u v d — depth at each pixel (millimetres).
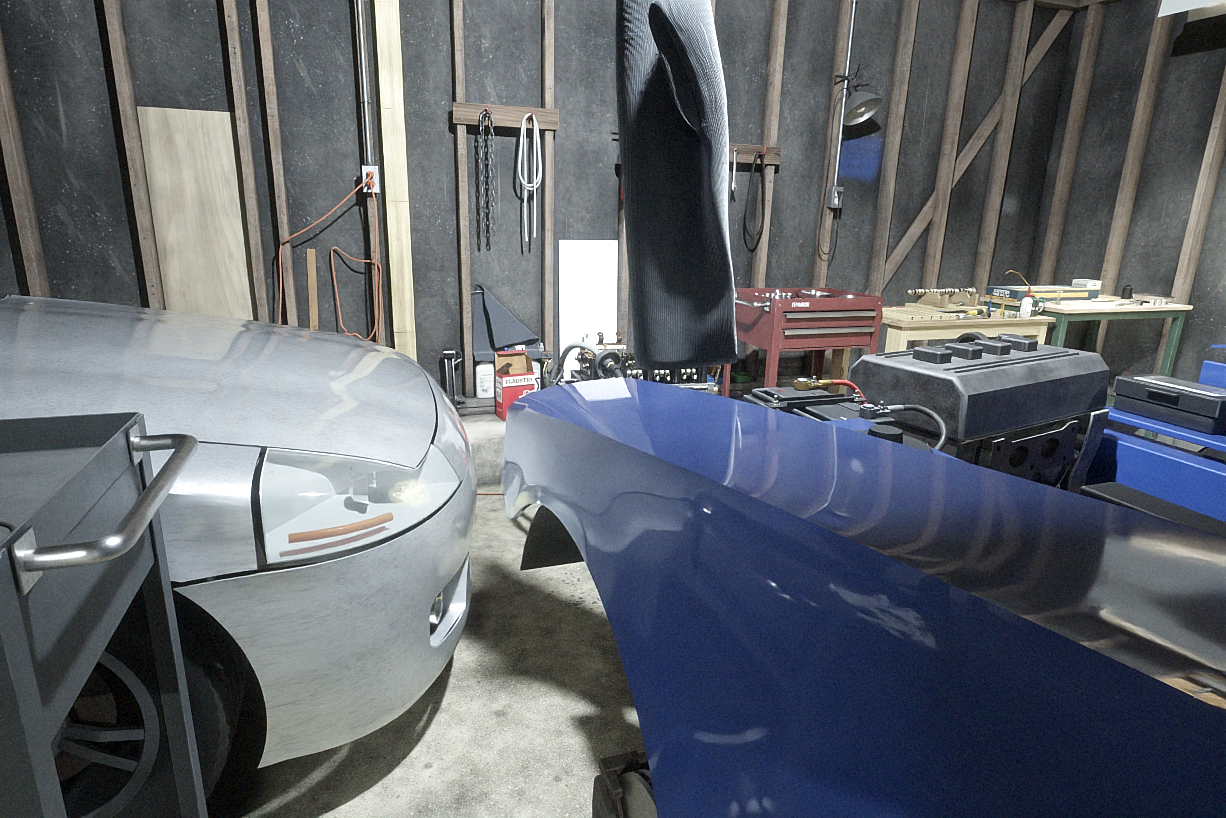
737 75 3622
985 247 4380
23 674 617
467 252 3316
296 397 1525
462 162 3204
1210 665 207
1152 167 3870
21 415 1205
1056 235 4381
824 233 3951
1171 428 1398
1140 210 3944
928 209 4211
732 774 368
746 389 3987
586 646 1978
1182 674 200
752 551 371
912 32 3796
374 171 3052
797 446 499
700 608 412
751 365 4012
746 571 373
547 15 3166
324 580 1219
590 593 2253
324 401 1543
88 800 1238
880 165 4048
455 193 3316
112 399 1318
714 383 2389
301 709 1273
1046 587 261
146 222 2865
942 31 3955
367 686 1333
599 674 1860
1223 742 177
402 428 1537
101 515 831
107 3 2643
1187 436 1361
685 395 762
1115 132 4044
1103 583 265
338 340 2247
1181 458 1344
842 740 293
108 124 2810
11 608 605
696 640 413
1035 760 219
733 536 389
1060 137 4361
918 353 1280
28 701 622
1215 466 1304
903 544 306
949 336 3141
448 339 3485
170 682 1098
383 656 1339
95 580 800
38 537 665
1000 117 4212
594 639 2011
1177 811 183
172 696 1105
